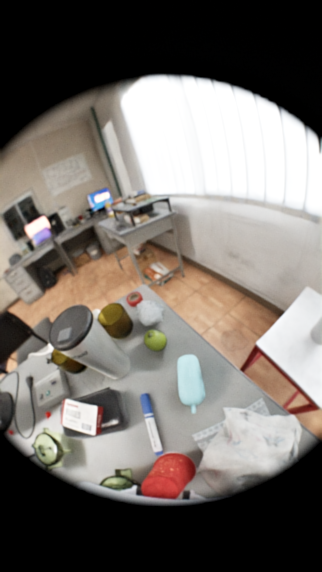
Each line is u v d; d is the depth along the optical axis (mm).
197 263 1737
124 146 1409
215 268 1523
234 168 670
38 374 356
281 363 388
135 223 1113
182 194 1172
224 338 1093
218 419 219
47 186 1869
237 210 927
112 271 2201
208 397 256
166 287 1668
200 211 1231
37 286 2089
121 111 957
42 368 372
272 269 947
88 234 2712
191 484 127
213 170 798
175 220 1615
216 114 474
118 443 209
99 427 206
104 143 1670
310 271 687
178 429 220
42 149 1417
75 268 2468
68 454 179
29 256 1792
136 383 309
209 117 512
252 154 528
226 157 661
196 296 1475
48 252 2397
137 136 1039
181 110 574
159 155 1050
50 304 1992
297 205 522
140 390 295
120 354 309
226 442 132
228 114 428
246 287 1281
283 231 728
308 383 304
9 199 1541
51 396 271
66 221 2028
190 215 1369
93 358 232
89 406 224
